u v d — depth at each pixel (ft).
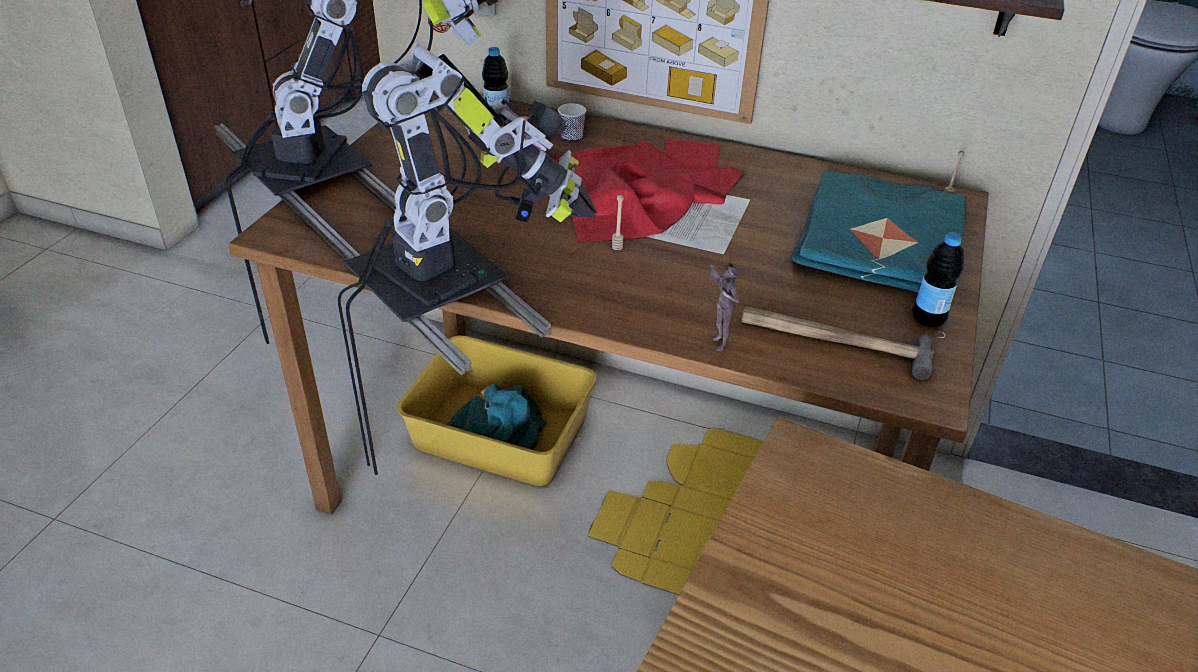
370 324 8.994
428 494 7.382
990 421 8.226
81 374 8.324
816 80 6.416
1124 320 9.421
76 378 8.282
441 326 9.005
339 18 5.719
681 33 6.507
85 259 9.667
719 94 6.675
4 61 9.020
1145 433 8.171
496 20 6.977
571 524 7.196
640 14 6.527
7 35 8.801
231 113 10.404
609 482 7.538
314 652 6.288
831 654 3.487
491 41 7.094
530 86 7.207
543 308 5.236
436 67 4.559
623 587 6.767
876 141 6.525
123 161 9.275
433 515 7.221
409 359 8.619
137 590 6.618
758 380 4.847
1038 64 5.874
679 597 3.660
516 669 6.239
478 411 7.705
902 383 4.843
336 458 7.646
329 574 6.773
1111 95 12.452
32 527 7.013
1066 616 3.646
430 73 4.775
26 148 9.661
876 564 3.810
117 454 7.604
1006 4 5.013
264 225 5.793
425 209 4.966
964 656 3.498
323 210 5.947
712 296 5.372
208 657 6.235
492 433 7.490
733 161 6.610
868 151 6.587
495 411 7.477
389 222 5.201
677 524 7.216
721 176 6.365
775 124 6.706
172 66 9.418
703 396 8.358
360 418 5.706
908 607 3.656
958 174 6.463
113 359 8.491
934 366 4.956
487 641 6.393
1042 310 9.507
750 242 5.818
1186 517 7.445
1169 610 3.682
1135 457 7.941
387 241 5.700
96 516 7.112
